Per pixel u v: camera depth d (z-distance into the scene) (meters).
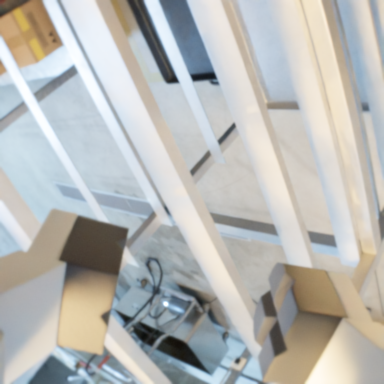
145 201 2.891
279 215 0.527
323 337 0.072
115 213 3.300
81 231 0.070
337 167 0.599
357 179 0.612
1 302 0.050
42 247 0.063
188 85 1.003
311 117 0.569
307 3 0.481
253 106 0.436
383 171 0.851
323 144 0.587
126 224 3.316
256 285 2.804
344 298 0.076
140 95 0.314
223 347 3.506
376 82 0.735
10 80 2.339
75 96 2.541
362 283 0.657
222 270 0.417
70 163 0.766
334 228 0.684
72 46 0.756
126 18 1.881
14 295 0.053
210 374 3.454
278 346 0.074
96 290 0.064
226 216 0.905
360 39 0.700
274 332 0.078
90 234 0.071
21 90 0.698
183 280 3.412
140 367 0.332
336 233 0.690
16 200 0.244
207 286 3.234
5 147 3.838
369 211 0.643
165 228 2.984
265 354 0.077
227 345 3.582
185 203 0.374
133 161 0.892
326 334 0.072
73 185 3.426
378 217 0.760
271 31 1.084
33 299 0.057
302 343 0.072
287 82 1.162
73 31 0.774
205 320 3.298
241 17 1.105
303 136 1.771
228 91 0.442
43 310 0.060
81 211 3.698
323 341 0.072
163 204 1.001
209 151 1.139
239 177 2.173
